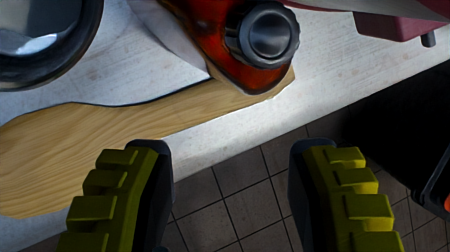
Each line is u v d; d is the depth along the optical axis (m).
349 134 1.494
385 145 1.327
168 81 0.431
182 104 0.432
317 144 0.145
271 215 1.519
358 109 1.524
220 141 0.463
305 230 0.131
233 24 0.224
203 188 1.418
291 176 0.147
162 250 0.060
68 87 0.403
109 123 0.415
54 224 0.430
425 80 1.324
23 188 0.403
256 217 1.503
